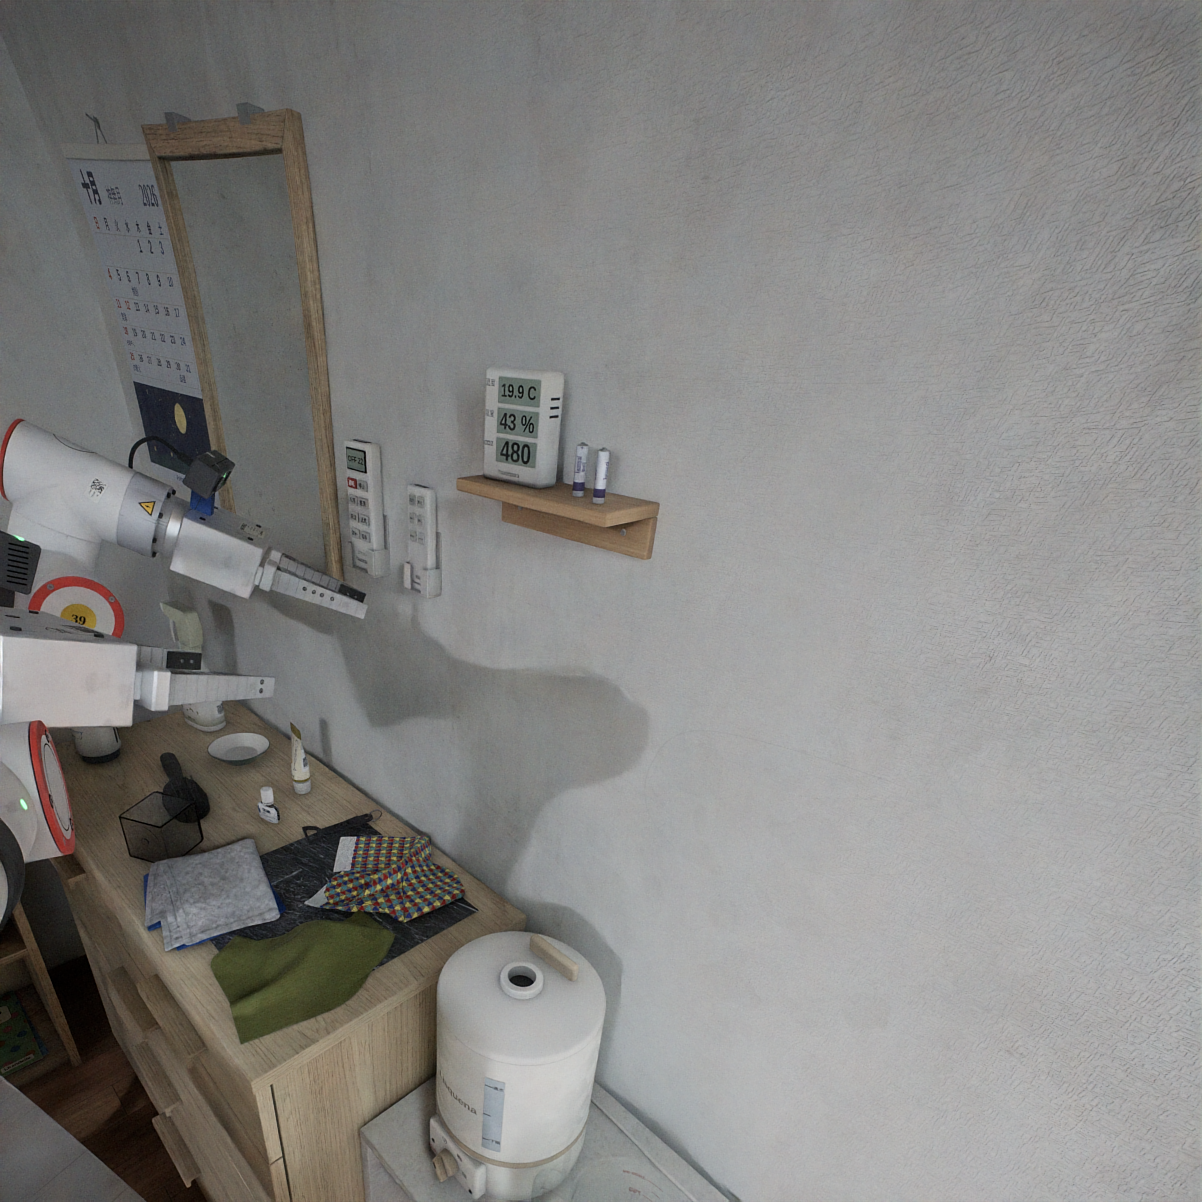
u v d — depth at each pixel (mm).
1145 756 512
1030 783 557
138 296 1349
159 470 1549
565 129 667
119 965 1344
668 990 922
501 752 1013
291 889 1104
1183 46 456
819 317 560
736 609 680
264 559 830
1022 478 507
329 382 1026
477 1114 852
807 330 568
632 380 684
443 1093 898
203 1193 1502
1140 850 531
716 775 758
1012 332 495
